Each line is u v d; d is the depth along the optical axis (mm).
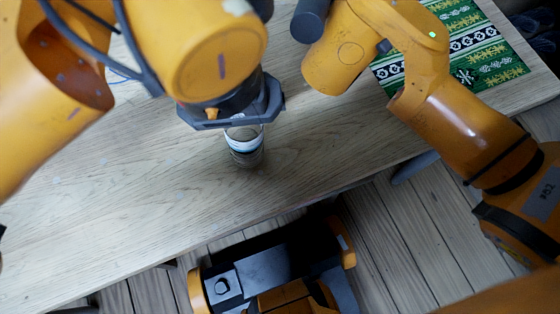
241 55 185
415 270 1297
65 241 561
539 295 67
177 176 600
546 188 292
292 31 331
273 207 581
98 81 227
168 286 1276
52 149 207
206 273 1111
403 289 1273
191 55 158
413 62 303
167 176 600
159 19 158
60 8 200
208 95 202
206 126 371
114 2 164
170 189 592
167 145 622
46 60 188
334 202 1391
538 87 666
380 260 1310
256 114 356
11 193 219
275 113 368
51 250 555
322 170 605
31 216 575
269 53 695
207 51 163
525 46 701
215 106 271
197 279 1112
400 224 1359
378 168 609
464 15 725
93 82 220
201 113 286
